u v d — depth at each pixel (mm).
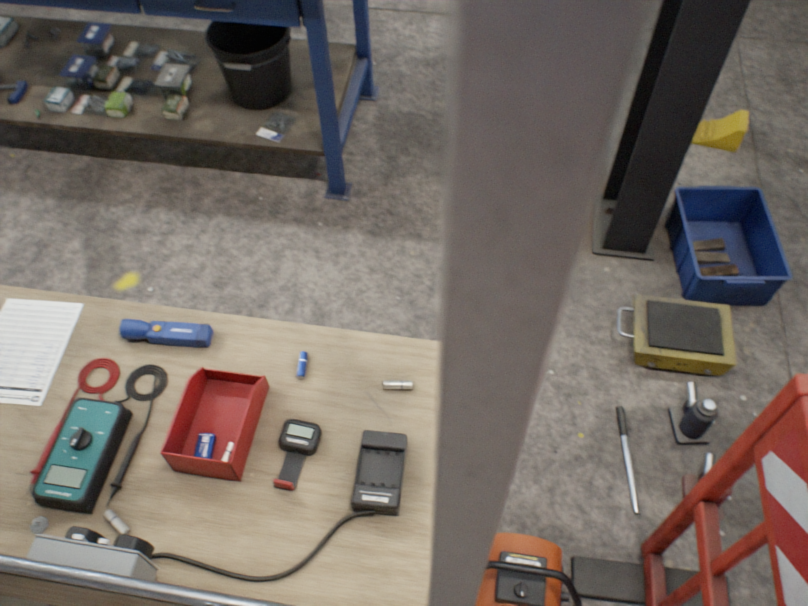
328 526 1071
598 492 2013
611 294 2395
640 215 2325
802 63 3054
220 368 1229
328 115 2355
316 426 1138
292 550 1052
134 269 2498
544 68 157
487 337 252
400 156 2786
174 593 849
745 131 2671
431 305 2385
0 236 2597
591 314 2351
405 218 2605
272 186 2709
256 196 2682
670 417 2125
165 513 1088
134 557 920
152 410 1186
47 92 2709
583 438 2105
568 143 174
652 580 1777
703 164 2727
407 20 3285
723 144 2747
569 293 2401
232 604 841
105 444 1109
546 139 174
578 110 165
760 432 1220
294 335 1264
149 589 852
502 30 151
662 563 1799
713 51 1803
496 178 187
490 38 153
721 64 1829
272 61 2462
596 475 2041
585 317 2345
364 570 1034
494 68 159
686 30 1769
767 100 2925
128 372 1228
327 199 2666
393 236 2558
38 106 2664
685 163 2732
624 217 2344
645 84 2191
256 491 1104
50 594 964
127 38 2890
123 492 1108
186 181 2734
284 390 1202
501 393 284
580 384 2206
